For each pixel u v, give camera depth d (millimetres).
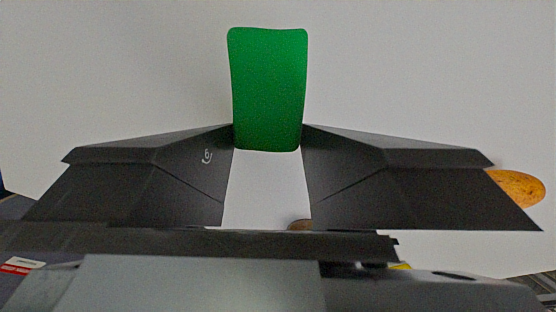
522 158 190
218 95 144
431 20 112
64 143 177
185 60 127
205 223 62
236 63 89
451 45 121
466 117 157
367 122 161
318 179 73
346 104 149
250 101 95
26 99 147
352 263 62
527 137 172
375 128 165
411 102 148
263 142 103
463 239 324
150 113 155
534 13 109
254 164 197
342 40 119
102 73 133
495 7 108
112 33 116
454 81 137
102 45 121
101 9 108
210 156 66
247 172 205
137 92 143
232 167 200
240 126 100
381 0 105
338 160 52
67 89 141
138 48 122
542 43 120
